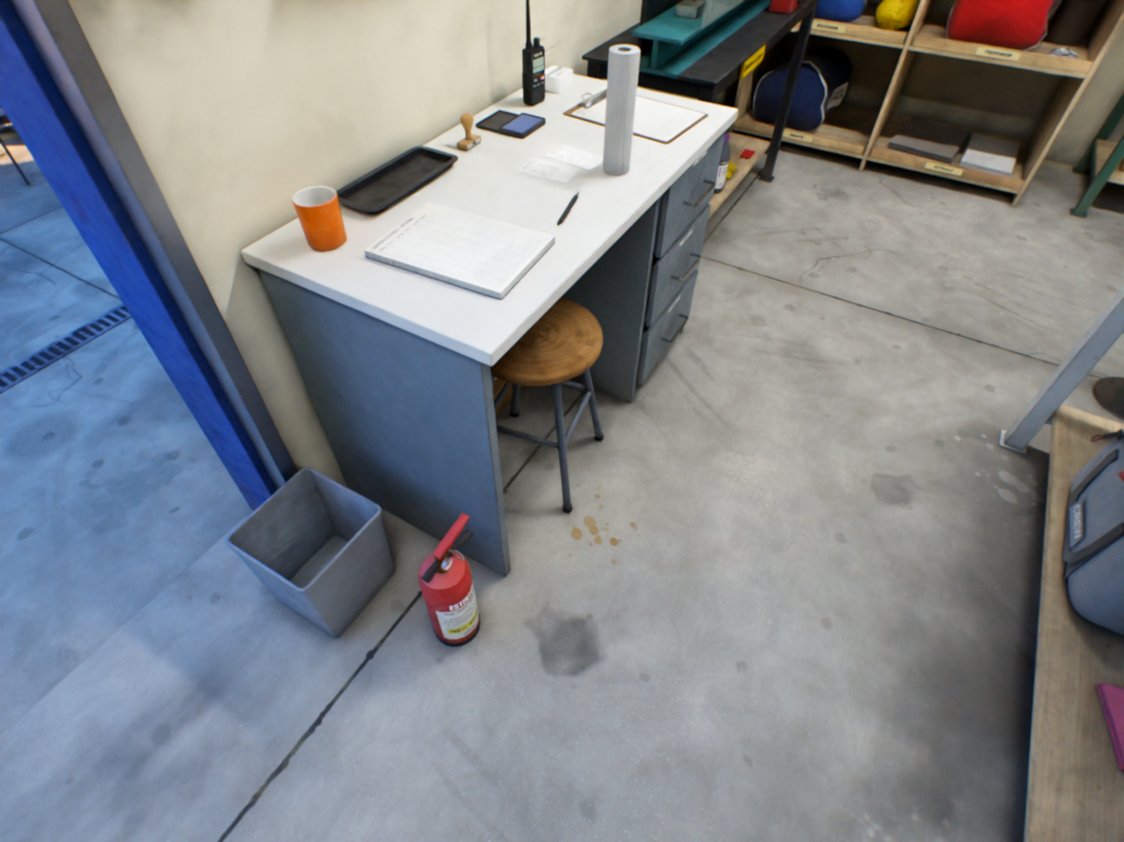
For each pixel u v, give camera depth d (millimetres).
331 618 1374
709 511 1691
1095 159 2826
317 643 1435
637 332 1762
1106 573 1225
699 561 1586
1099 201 2879
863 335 2206
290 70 1135
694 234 1797
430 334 1031
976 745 1294
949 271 2483
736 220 2745
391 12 1280
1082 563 1299
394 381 1213
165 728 1308
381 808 1212
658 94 1729
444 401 1164
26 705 1341
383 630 1457
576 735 1304
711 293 2373
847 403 1975
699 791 1235
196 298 1072
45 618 1475
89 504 1698
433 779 1247
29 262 2493
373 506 1379
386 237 1185
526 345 1440
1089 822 1060
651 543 1621
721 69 1833
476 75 1580
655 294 1685
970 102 3177
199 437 1865
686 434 1881
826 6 2787
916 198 2890
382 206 1256
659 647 1433
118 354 2119
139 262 1027
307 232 1152
